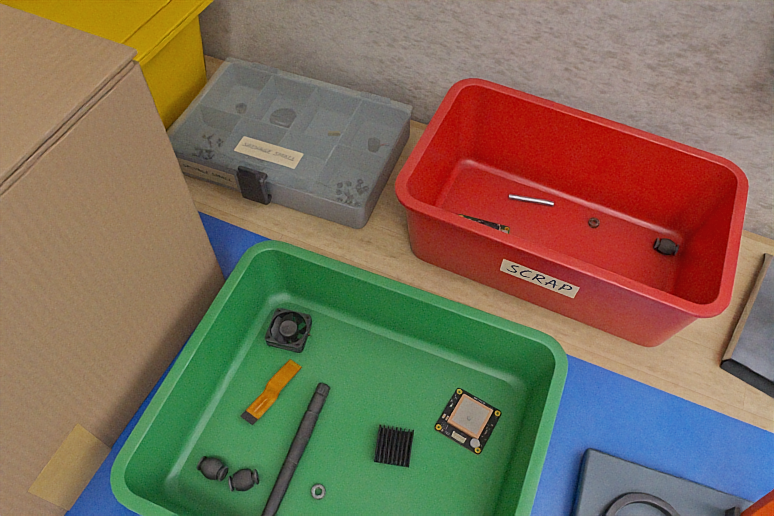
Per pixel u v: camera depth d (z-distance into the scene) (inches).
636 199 21.17
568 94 20.70
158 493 15.91
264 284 19.13
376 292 17.98
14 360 12.28
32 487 14.29
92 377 15.02
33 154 10.88
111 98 12.14
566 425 17.71
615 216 21.82
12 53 12.15
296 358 18.56
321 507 16.22
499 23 19.64
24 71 11.85
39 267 12.01
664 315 16.96
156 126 13.78
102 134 12.29
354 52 23.19
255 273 18.50
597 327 19.21
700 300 17.33
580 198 22.12
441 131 19.85
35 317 12.41
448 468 16.84
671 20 17.20
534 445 15.24
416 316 18.08
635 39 18.12
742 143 19.33
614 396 18.22
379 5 21.01
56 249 12.28
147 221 14.80
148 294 16.01
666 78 18.70
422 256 20.33
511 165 22.47
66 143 11.48
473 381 18.25
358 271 17.93
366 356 18.64
